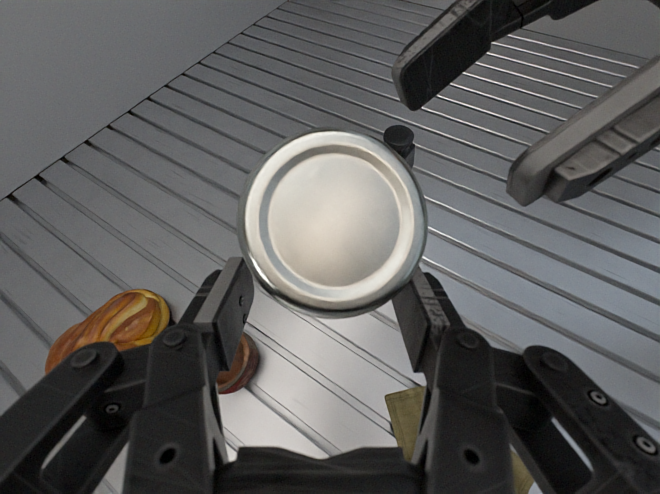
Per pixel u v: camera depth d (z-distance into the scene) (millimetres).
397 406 306
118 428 70
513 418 70
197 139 525
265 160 82
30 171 485
